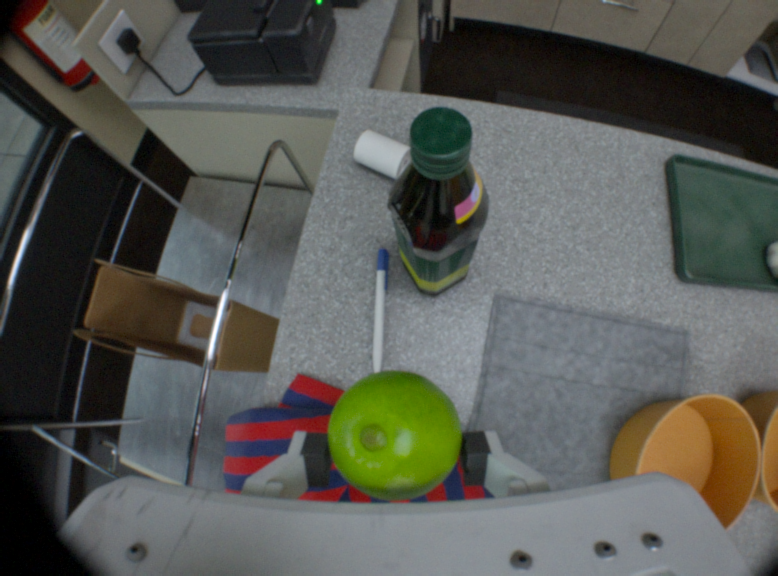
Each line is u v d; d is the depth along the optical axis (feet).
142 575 0.209
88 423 1.721
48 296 3.351
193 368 2.355
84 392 3.768
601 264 1.409
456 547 0.289
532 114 1.625
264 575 0.242
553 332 1.317
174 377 2.329
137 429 2.195
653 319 1.339
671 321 1.335
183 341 2.413
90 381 3.820
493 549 0.286
